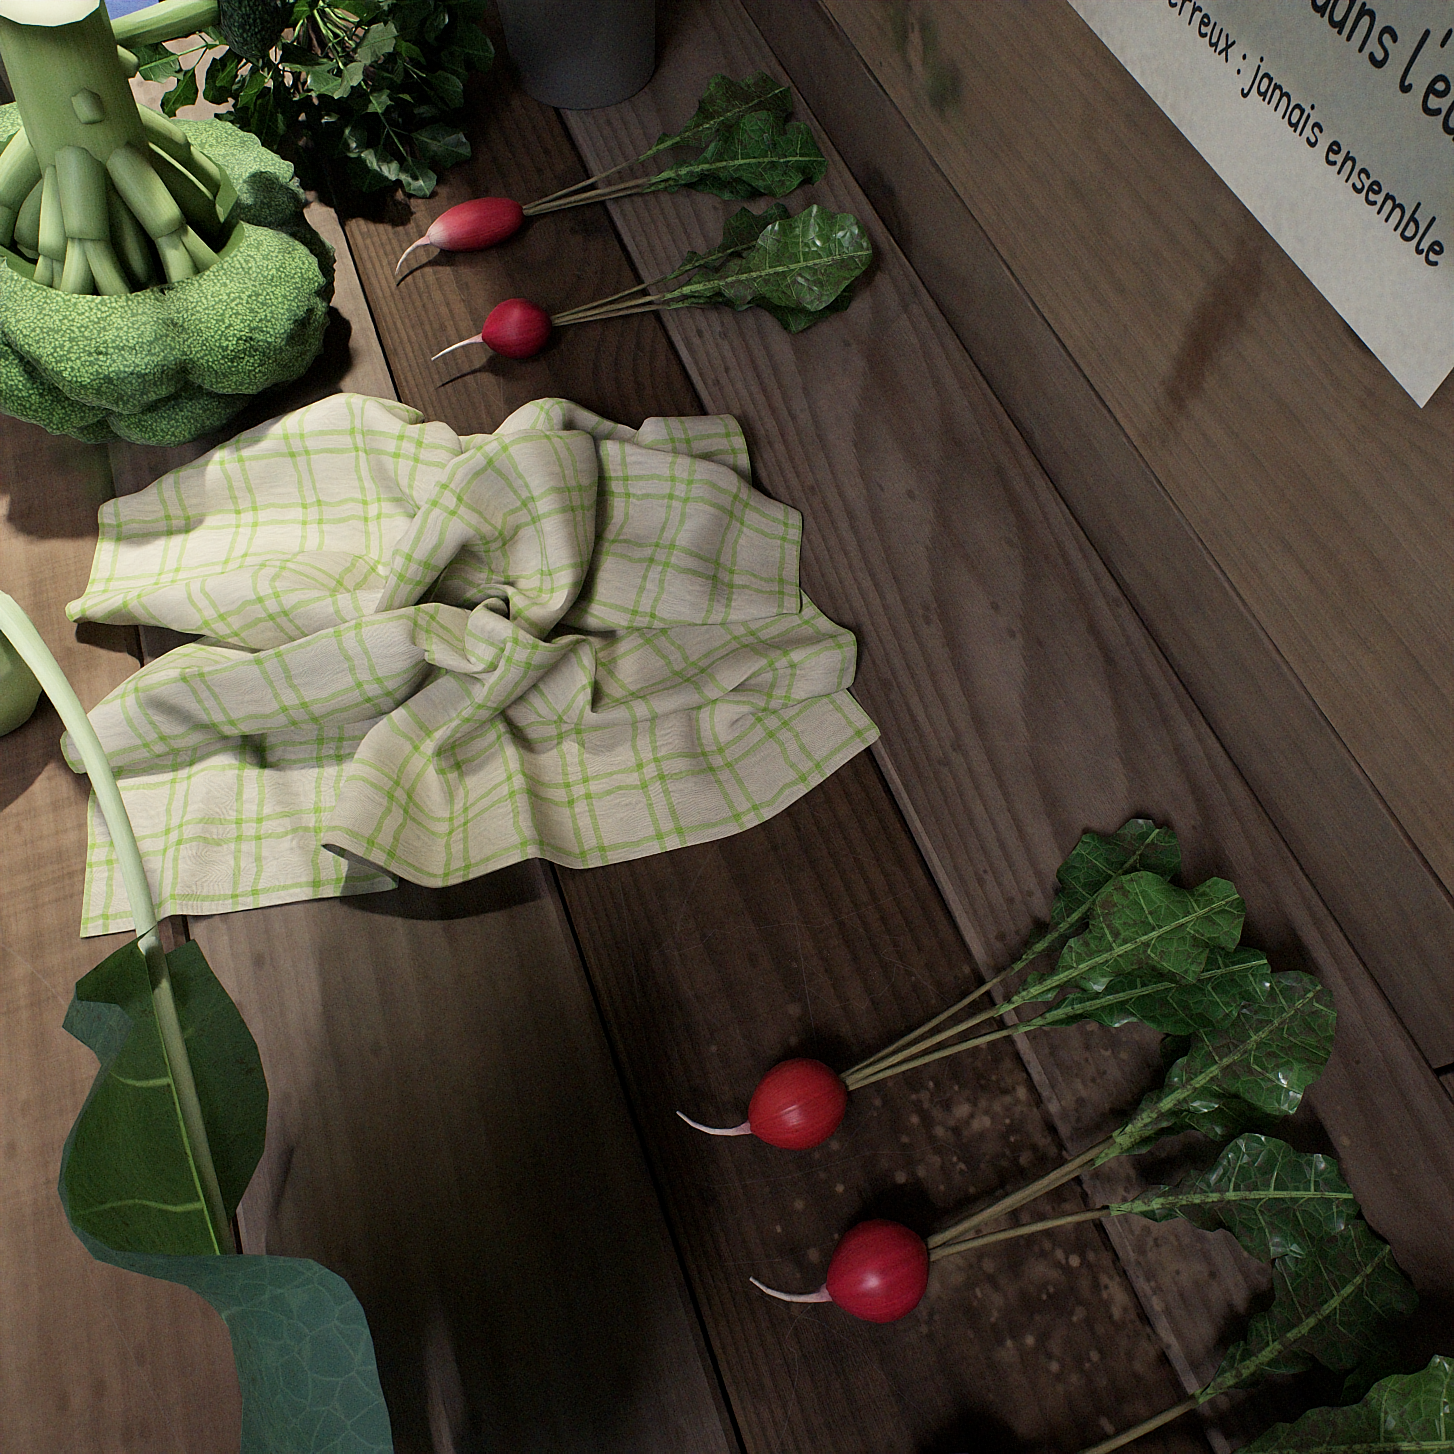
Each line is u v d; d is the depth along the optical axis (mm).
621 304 534
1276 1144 353
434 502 424
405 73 574
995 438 519
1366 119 298
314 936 411
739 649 459
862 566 486
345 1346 219
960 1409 344
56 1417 343
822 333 549
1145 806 435
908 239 579
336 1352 219
